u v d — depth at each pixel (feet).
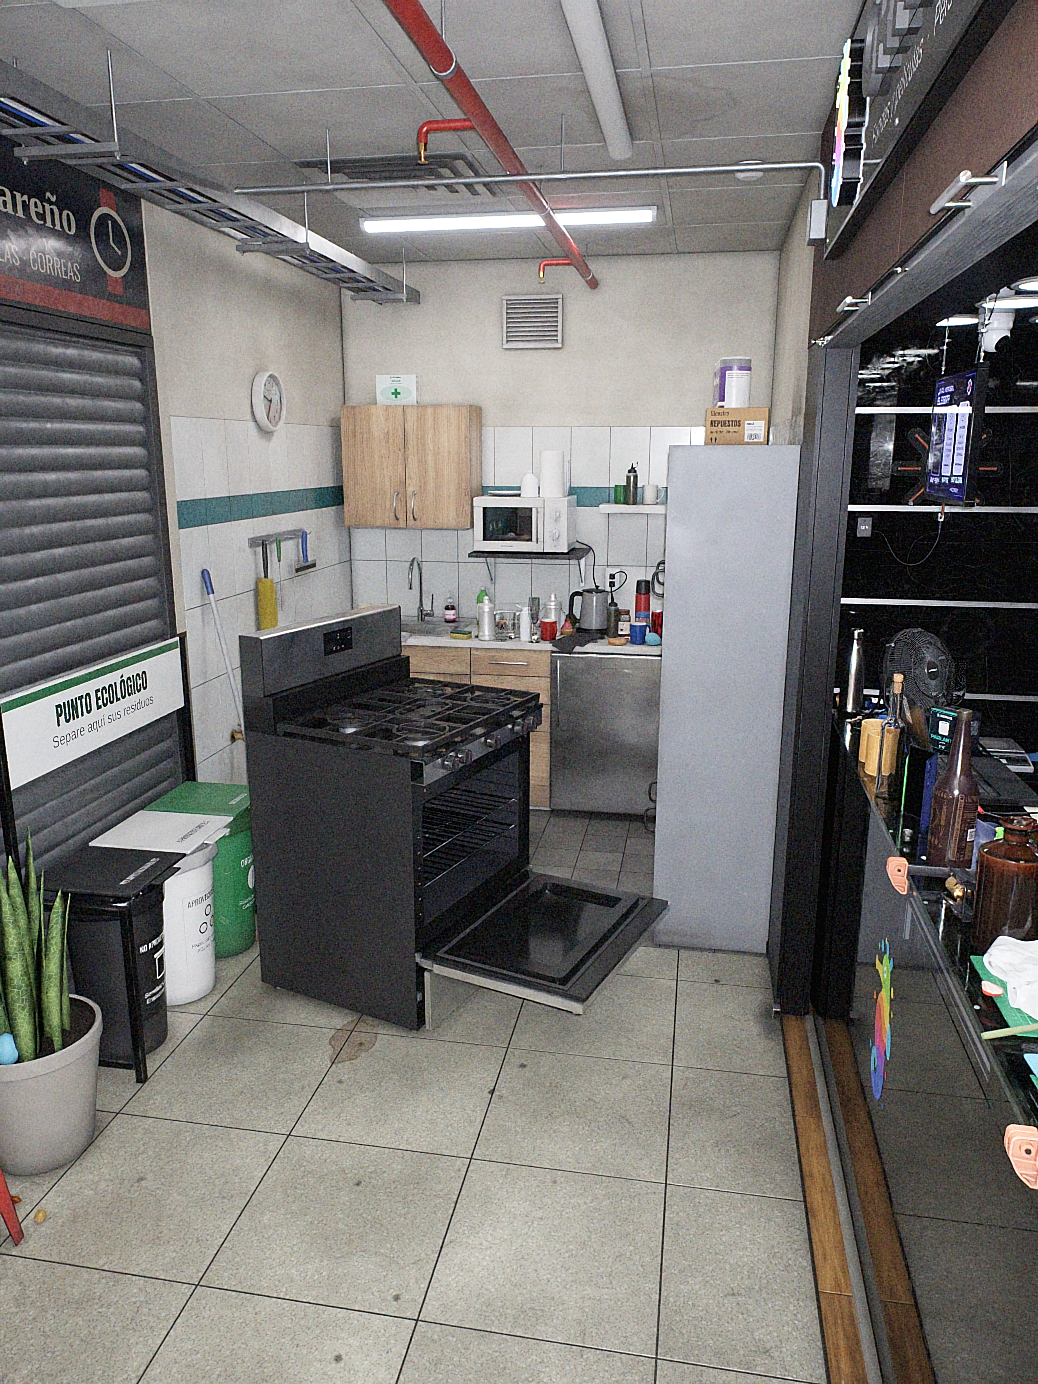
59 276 9.529
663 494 16.159
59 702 9.691
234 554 13.337
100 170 8.886
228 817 11.027
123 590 10.917
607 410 16.394
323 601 16.568
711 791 11.542
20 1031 8.035
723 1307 6.975
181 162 8.987
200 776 12.681
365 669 11.482
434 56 6.556
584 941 10.127
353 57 7.872
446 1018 10.517
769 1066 9.706
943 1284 5.088
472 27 7.308
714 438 10.827
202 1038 10.151
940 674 10.223
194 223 11.960
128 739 11.191
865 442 9.841
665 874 11.881
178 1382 6.407
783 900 10.315
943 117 4.433
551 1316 6.900
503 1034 10.230
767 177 11.304
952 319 8.945
